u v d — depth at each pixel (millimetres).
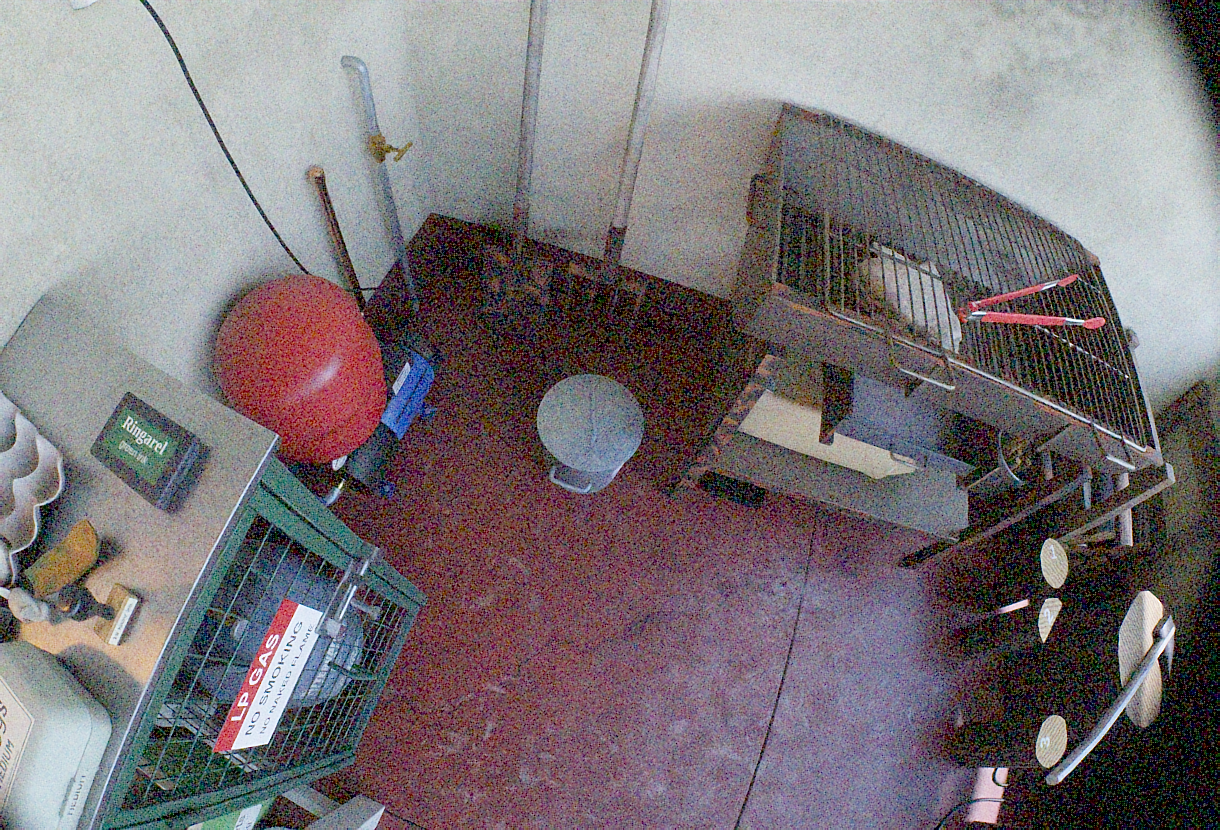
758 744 887
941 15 600
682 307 1428
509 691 967
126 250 583
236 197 765
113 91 469
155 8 470
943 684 909
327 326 755
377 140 1019
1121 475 844
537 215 1361
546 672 992
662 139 1049
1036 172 698
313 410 747
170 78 547
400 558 1119
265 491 411
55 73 379
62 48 373
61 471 325
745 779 843
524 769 872
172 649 311
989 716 835
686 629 1042
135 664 271
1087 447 526
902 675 939
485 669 992
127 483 332
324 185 918
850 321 558
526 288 1327
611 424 1079
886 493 976
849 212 892
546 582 1102
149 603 299
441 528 1162
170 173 615
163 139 580
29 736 173
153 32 486
